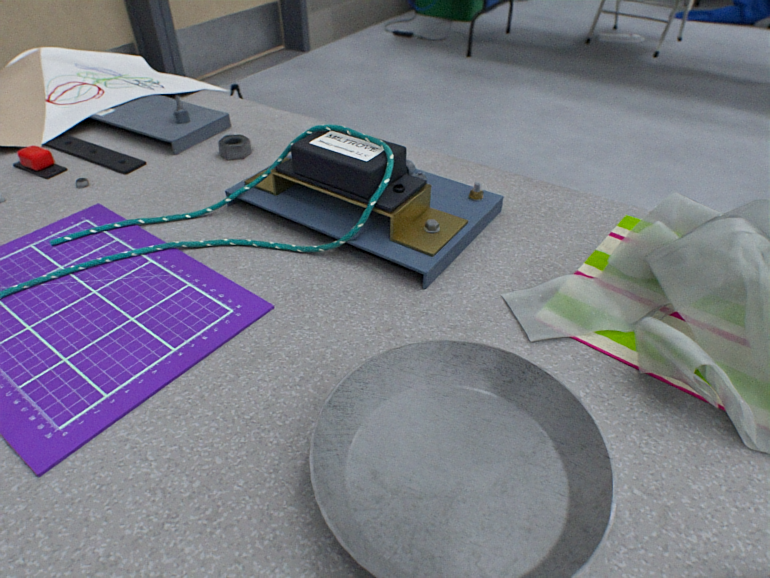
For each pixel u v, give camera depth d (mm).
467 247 464
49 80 687
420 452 294
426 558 250
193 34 2780
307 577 255
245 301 404
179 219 494
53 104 661
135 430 319
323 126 467
